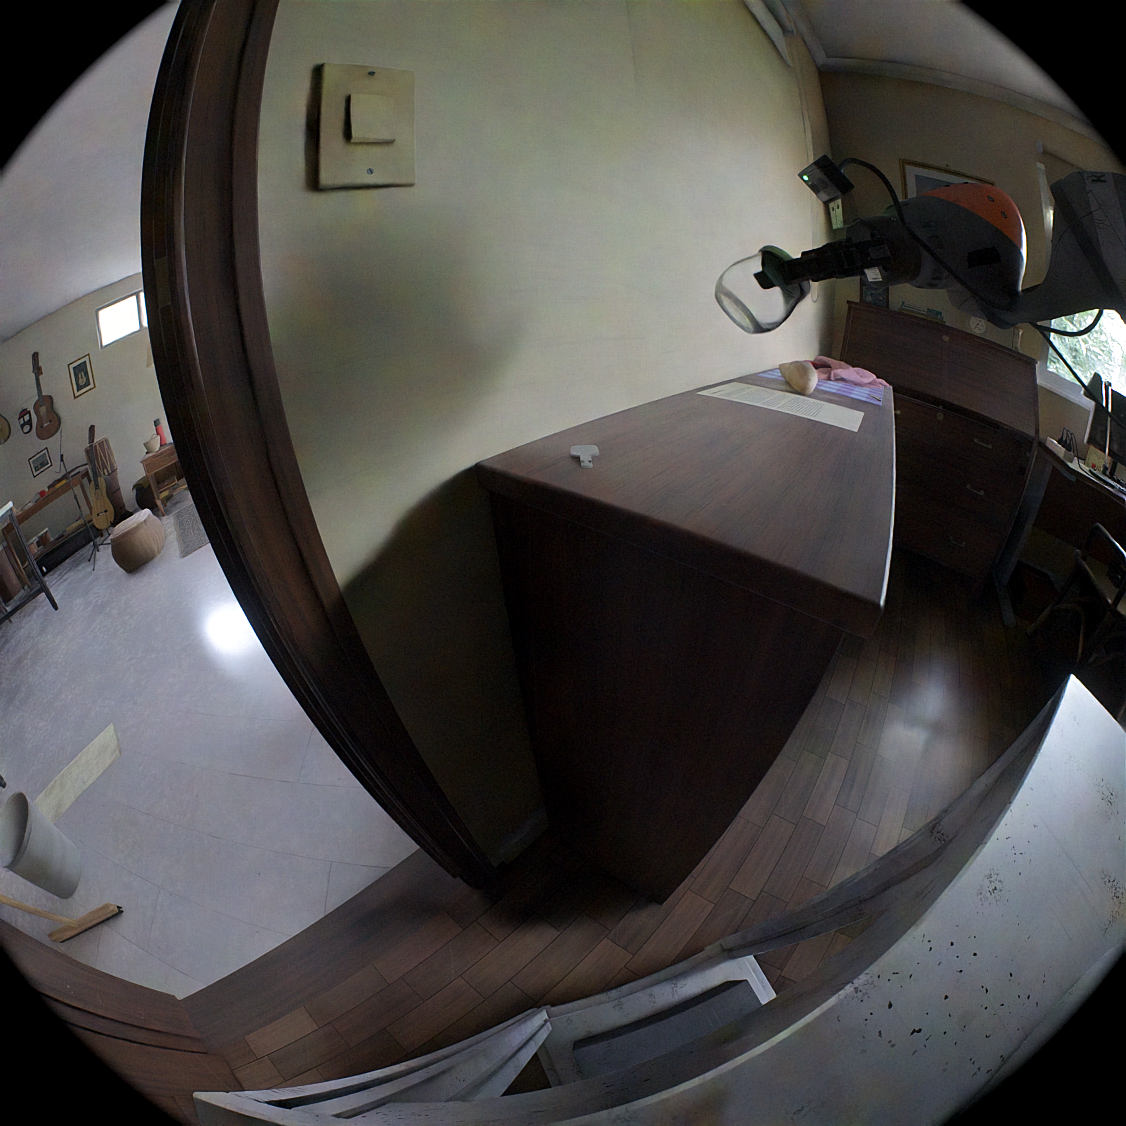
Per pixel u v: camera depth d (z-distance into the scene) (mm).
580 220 341
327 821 768
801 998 58
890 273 242
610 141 313
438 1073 75
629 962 525
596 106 274
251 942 454
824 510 253
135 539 1729
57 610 1404
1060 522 978
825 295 1328
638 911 618
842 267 230
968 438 1074
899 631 1184
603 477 304
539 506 313
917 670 1025
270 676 1157
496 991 476
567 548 332
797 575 198
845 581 187
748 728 282
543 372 390
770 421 444
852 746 864
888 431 450
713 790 345
